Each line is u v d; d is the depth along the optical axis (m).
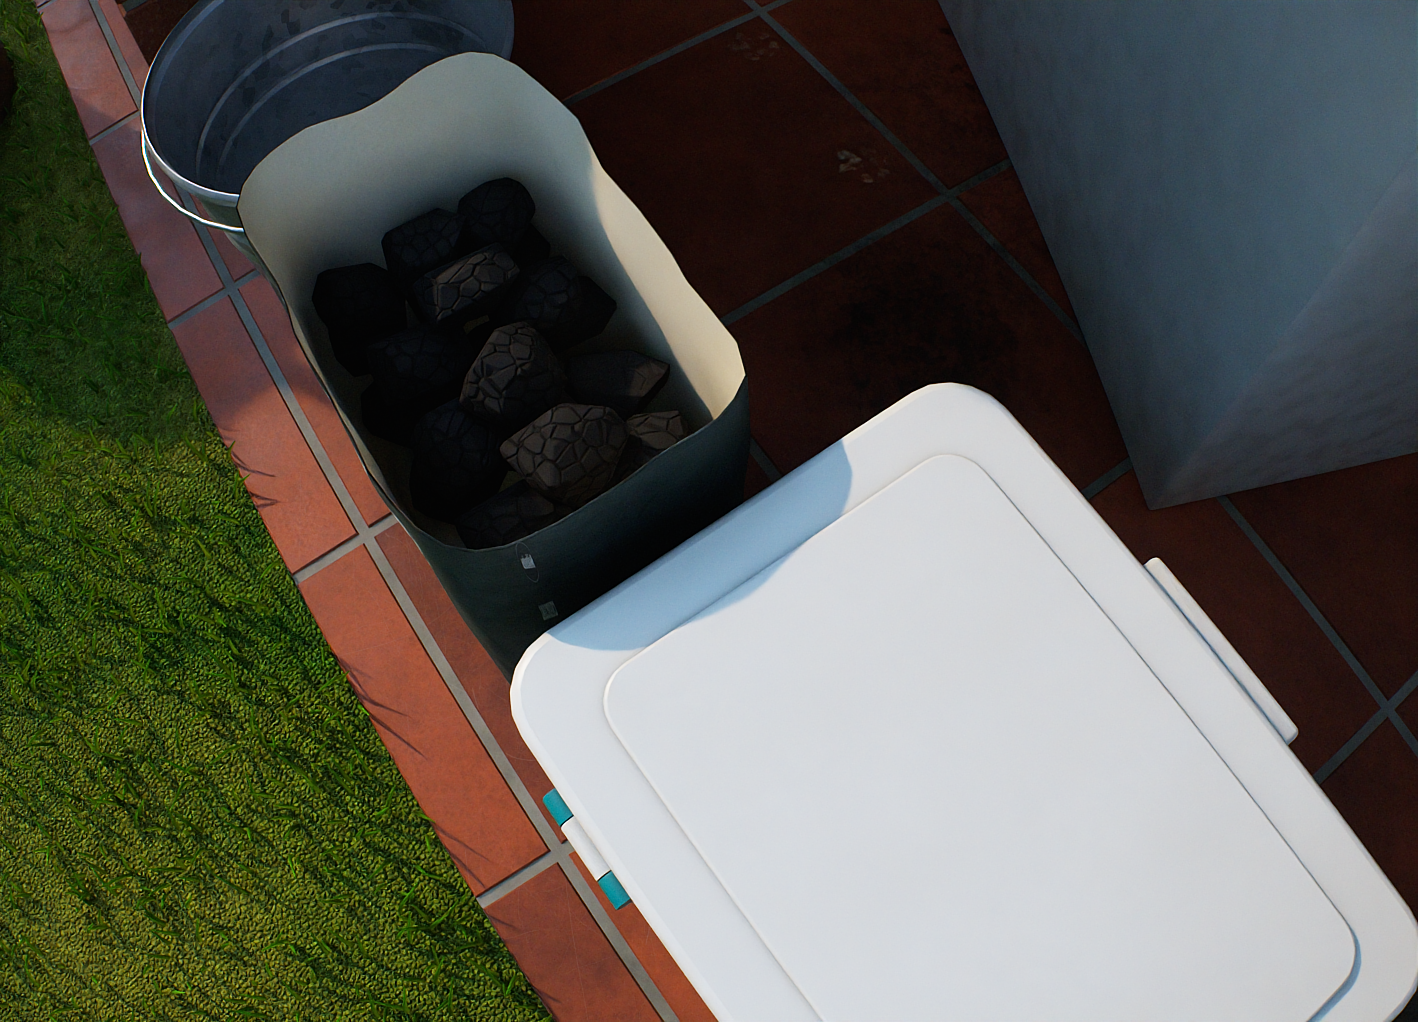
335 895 0.802
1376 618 0.874
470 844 0.817
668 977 0.780
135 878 0.803
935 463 0.566
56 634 0.880
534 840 0.818
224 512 0.922
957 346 0.975
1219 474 0.865
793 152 1.059
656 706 0.521
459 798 0.831
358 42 0.925
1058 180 0.951
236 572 0.902
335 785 0.834
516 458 0.604
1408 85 0.481
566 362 0.955
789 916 0.484
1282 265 0.642
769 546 0.555
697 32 1.124
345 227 0.700
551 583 0.570
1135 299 0.857
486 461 0.628
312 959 0.765
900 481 0.563
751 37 1.121
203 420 0.957
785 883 0.489
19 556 0.908
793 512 0.561
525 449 0.601
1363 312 0.649
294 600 0.892
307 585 0.896
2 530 0.918
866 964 0.475
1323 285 0.608
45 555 0.908
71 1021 0.756
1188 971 0.469
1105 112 0.830
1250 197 0.659
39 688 0.862
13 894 0.794
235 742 0.847
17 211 1.047
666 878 0.494
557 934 0.792
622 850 0.499
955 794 0.503
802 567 0.546
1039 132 0.966
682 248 1.016
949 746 0.512
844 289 0.998
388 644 0.877
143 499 0.928
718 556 0.553
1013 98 1.005
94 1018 0.758
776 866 0.492
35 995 0.763
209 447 0.946
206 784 0.833
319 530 0.914
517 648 0.644
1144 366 0.866
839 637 0.533
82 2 1.189
